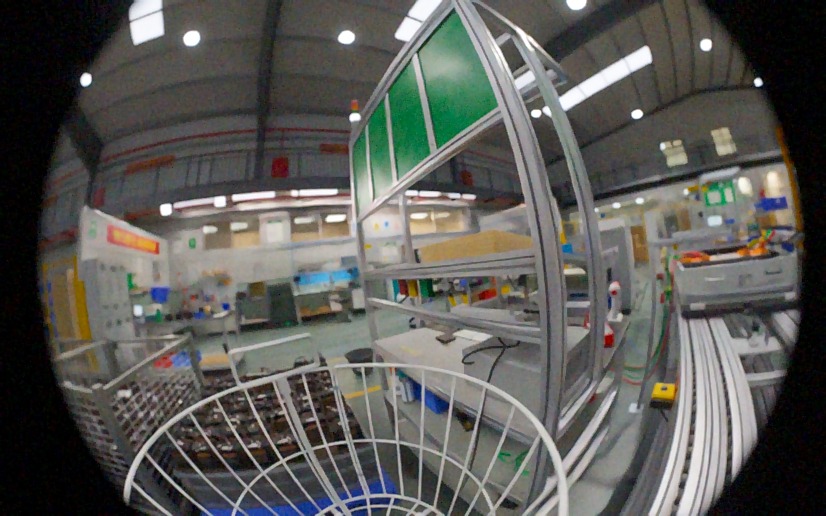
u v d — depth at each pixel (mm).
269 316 5214
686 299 598
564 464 460
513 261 427
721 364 206
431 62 558
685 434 145
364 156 1101
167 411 571
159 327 1571
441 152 583
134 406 389
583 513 360
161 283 3263
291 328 4796
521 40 530
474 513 564
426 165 636
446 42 484
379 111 908
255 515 356
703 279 514
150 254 2846
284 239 5628
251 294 4920
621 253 2406
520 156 373
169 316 1714
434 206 8312
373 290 6857
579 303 2017
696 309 507
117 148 2614
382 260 7077
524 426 399
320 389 1110
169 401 654
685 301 602
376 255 6845
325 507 523
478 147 12060
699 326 444
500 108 386
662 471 117
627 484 376
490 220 8837
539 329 386
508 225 8100
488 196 8970
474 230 9244
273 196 5395
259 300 4665
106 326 966
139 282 2322
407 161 744
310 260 5910
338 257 6339
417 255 1763
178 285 3840
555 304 349
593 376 507
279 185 5061
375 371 2376
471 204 8958
